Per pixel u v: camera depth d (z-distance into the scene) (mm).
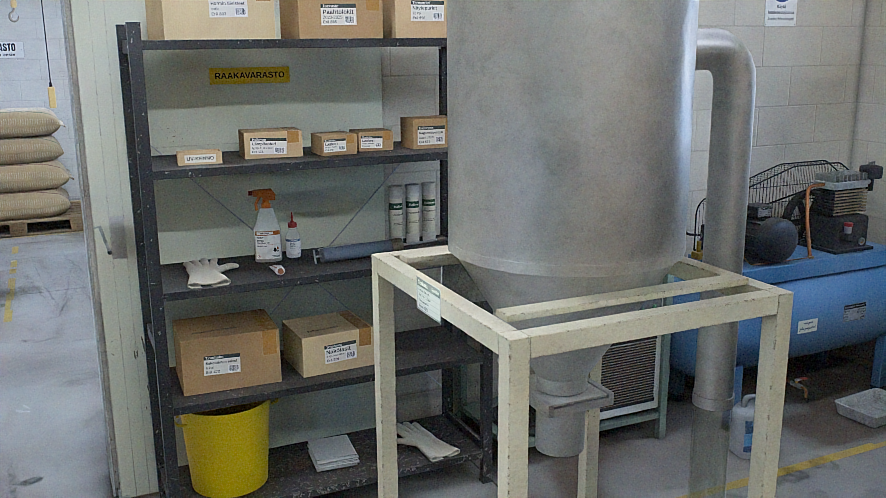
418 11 3059
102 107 3039
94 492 3434
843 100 4617
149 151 2688
